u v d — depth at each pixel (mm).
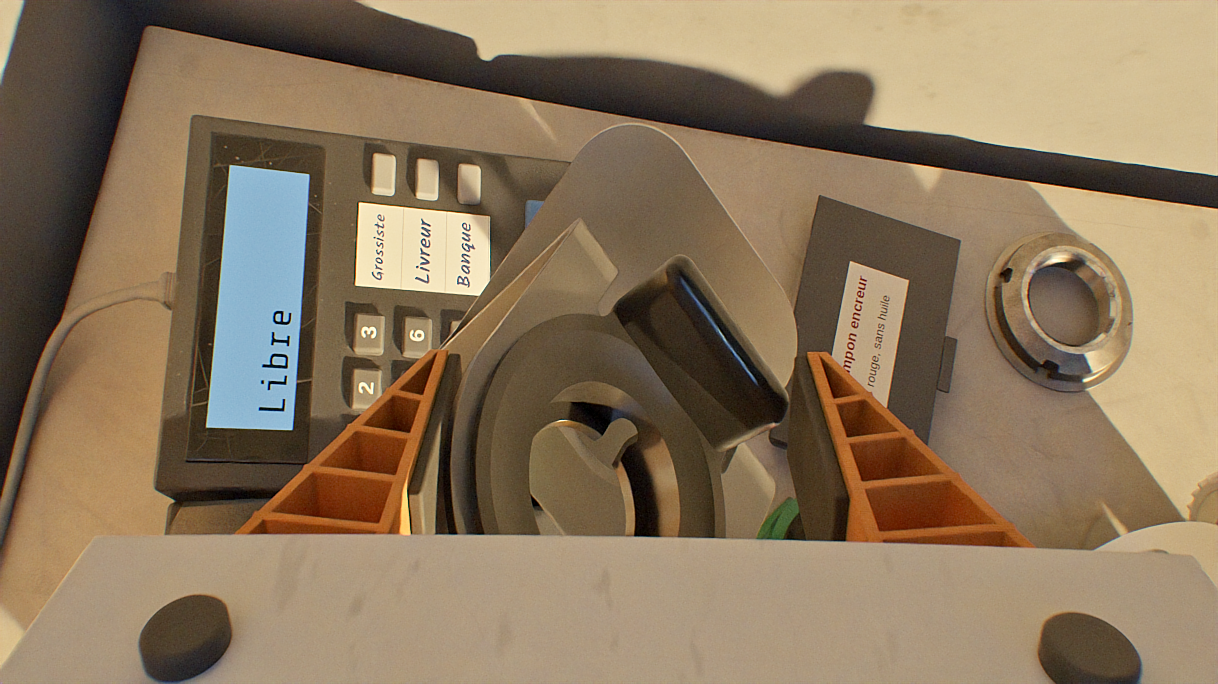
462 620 72
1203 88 464
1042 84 477
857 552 78
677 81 522
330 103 521
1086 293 495
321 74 526
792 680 67
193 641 69
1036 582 75
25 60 479
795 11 459
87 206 541
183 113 518
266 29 553
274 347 416
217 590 76
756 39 481
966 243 502
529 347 145
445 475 135
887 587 75
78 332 486
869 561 77
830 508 123
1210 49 441
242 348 413
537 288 152
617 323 157
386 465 134
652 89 533
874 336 473
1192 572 76
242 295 419
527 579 76
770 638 70
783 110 529
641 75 523
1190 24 430
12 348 494
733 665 68
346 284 432
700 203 206
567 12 488
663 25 484
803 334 473
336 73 526
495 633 71
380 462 134
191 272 418
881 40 467
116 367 482
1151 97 474
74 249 534
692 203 207
